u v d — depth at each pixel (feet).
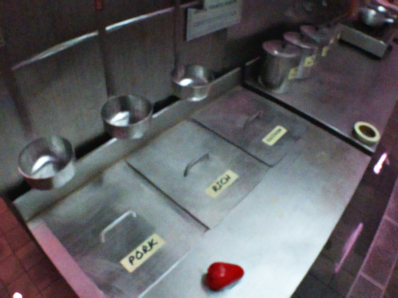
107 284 1.900
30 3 1.484
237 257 2.140
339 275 4.636
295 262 2.119
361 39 5.108
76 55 1.959
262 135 3.124
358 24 5.399
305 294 4.401
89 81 2.175
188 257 2.122
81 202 2.378
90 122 2.402
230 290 1.951
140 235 2.204
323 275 4.645
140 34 2.311
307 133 3.236
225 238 2.254
